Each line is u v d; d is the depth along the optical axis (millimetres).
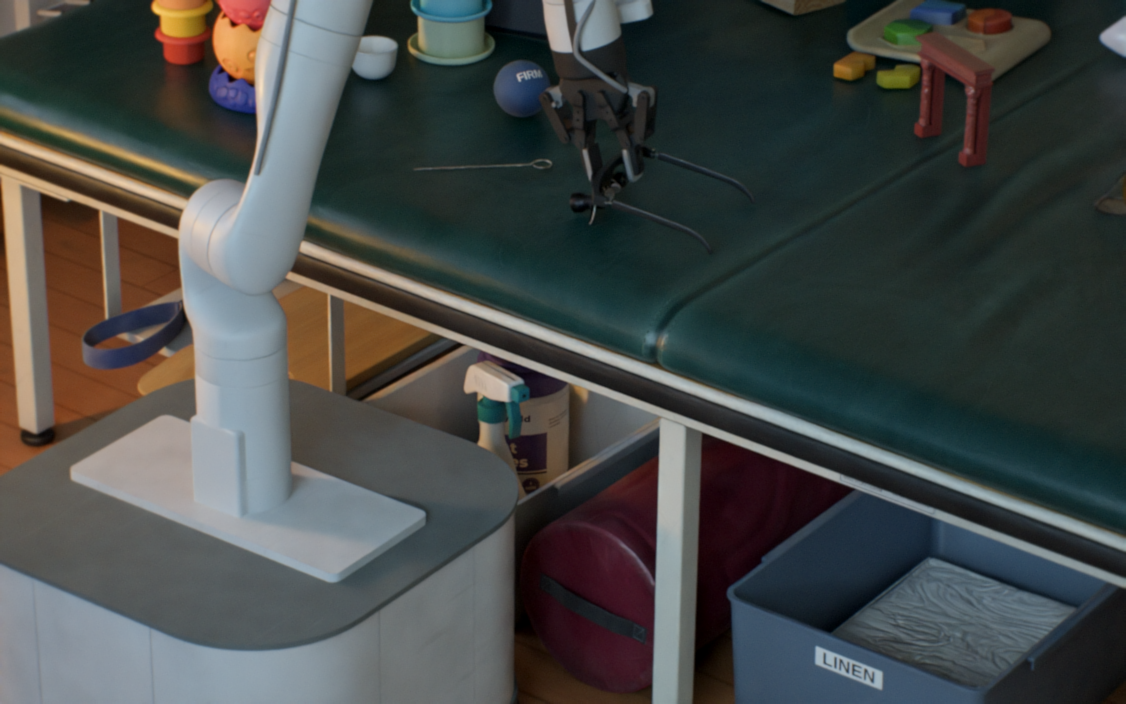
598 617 3586
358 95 3796
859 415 3191
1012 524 3124
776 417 3257
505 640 3448
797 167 3645
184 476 3415
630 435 3796
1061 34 3993
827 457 3234
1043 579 3778
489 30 3971
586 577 3587
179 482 3404
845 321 3307
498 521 3364
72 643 3271
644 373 3343
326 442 3504
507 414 3889
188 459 3447
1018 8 4065
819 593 3657
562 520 3584
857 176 3620
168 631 3174
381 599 3228
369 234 3517
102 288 4494
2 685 3369
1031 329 3300
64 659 3287
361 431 3526
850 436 3220
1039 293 3377
